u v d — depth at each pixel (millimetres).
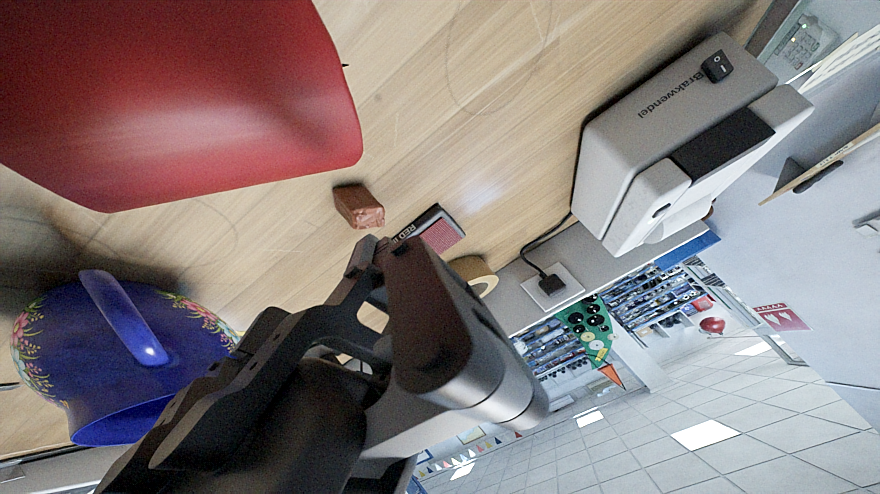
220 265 211
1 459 316
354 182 199
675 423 3873
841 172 1063
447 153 214
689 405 4188
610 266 472
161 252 179
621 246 358
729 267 1905
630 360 5555
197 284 217
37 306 151
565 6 158
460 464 6759
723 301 4192
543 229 443
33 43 61
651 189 241
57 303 152
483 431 8415
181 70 73
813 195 1193
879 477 1848
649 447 3606
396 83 153
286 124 92
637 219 286
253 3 72
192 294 224
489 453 7044
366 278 71
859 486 1861
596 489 3290
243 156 96
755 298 1919
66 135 72
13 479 321
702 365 5580
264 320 119
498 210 326
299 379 54
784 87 212
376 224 216
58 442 341
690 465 2883
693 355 6533
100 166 80
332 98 92
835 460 2126
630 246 367
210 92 78
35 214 132
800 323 1756
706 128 229
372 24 127
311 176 180
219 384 85
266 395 51
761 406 3264
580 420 6008
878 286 1246
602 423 5222
